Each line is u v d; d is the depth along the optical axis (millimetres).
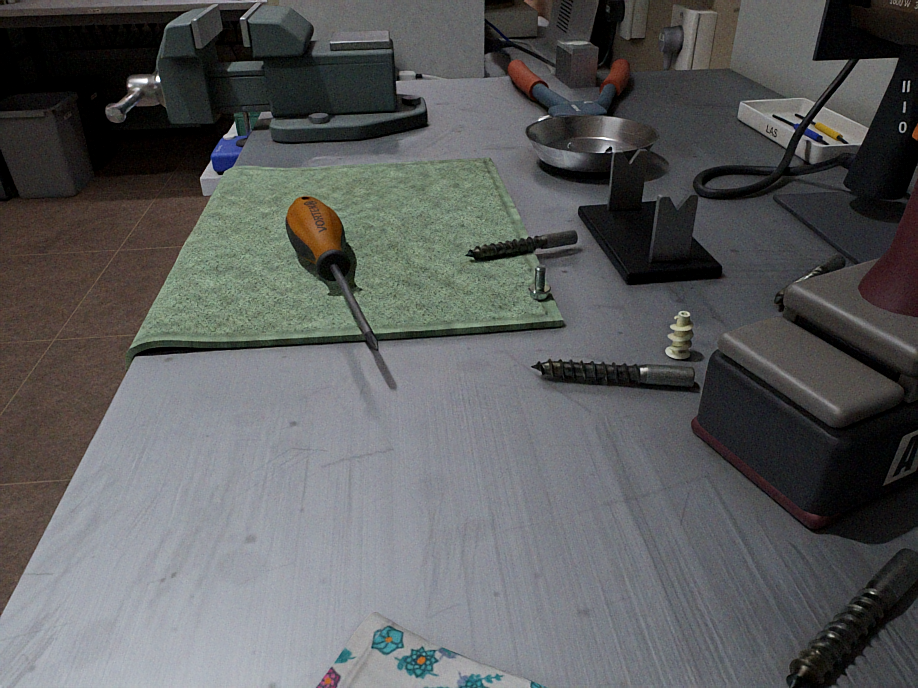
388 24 1320
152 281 2331
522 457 302
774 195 539
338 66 680
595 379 344
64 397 1802
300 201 458
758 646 226
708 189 544
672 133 689
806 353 270
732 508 276
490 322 387
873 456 255
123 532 271
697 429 309
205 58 679
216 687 217
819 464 253
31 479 1551
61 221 2773
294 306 406
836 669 219
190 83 677
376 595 245
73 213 2840
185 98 684
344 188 566
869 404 245
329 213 442
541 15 2124
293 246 441
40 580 252
